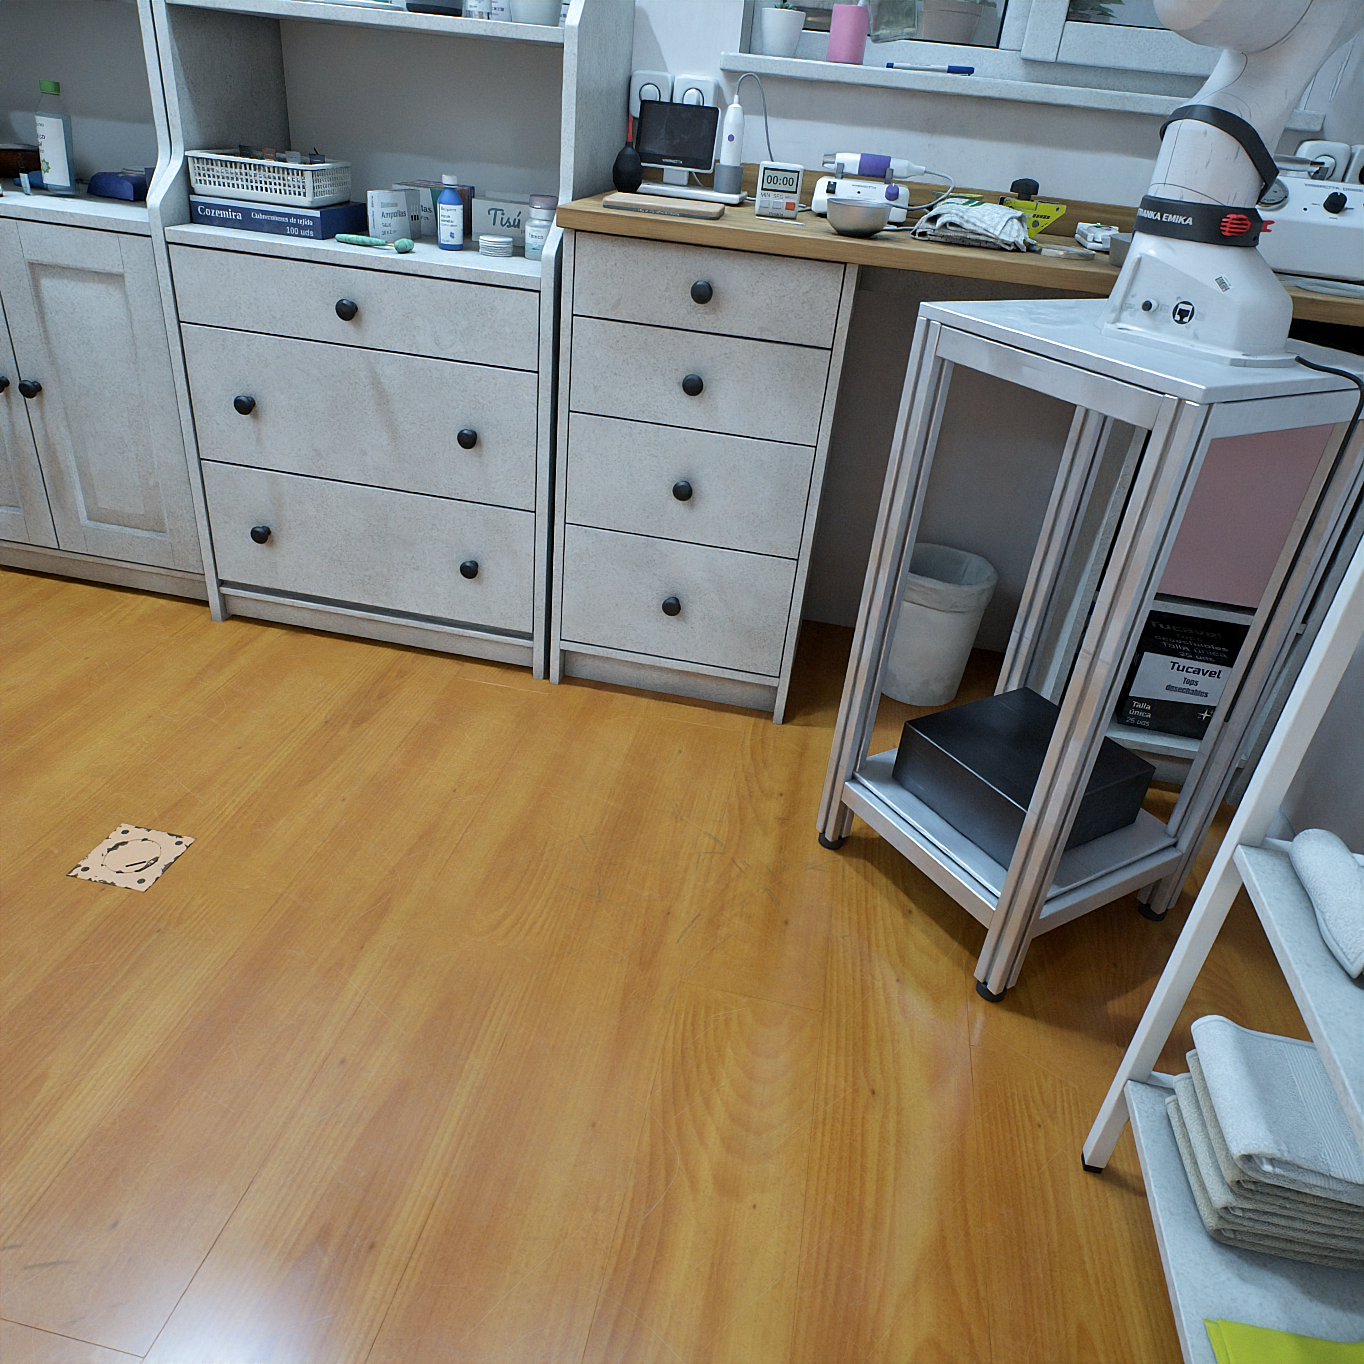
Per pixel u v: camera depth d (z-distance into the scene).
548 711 1.898
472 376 1.729
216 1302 0.959
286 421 1.835
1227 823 1.785
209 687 1.864
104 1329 0.931
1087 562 1.704
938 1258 1.060
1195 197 1.070
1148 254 1.106
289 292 1.718
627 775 1.746
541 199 1.753
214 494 1.936
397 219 1.784
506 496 1.824
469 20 1.552
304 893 1.433
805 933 1.455
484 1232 1.040
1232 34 0.989
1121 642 1.092
